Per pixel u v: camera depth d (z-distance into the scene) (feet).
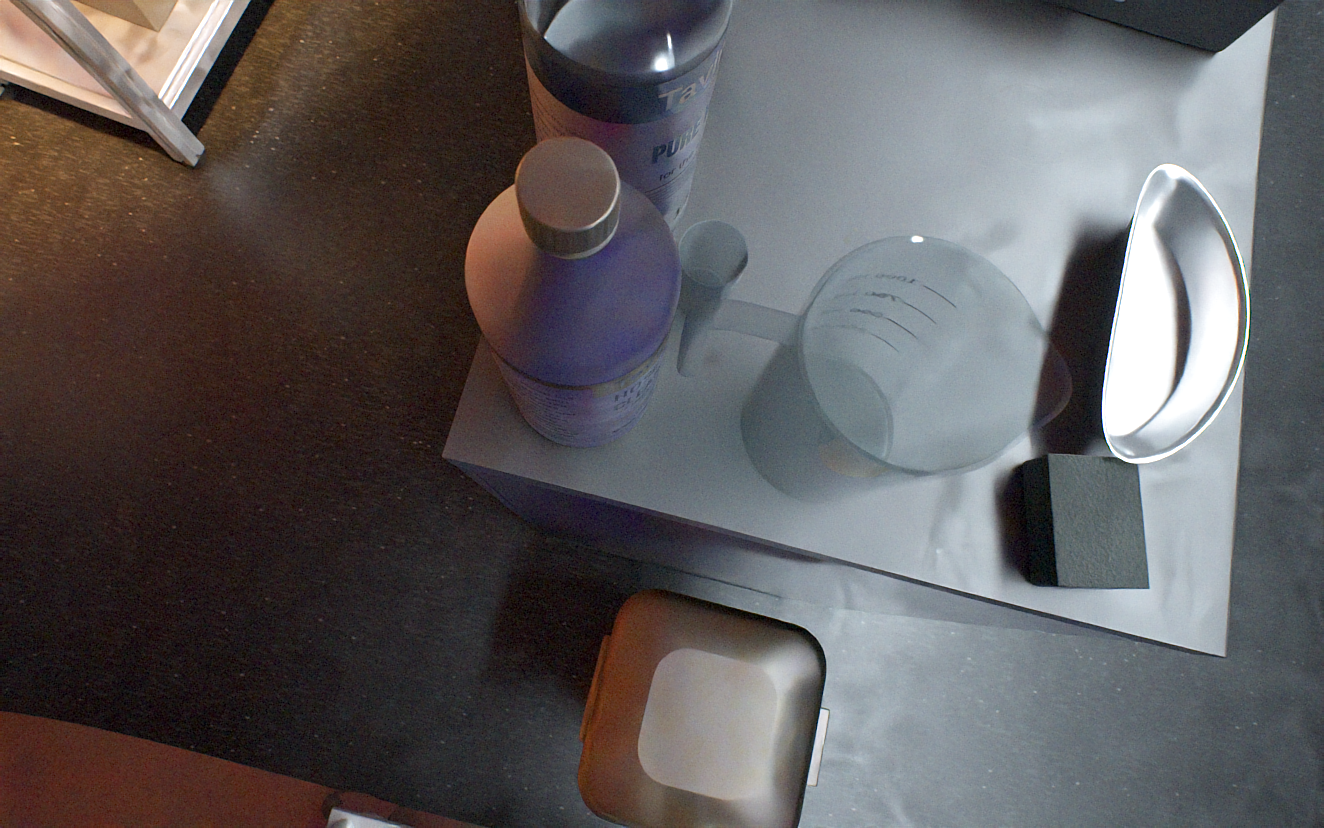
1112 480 1.458
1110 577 1.416
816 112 1.696
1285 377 4.802
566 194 0.760
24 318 4.230
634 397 1.190
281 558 4.066
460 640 4.049
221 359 4.272
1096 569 1.417
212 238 4.422
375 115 4.679
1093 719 4.232
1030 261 1.658
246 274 4.392
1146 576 1.422
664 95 1.021
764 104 1.689
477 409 1.486
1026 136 1.727
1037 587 1.500
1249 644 4.400
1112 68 1.789
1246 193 1.744
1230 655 4.377
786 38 1.732
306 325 4.355
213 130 4.570
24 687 3.827
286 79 4.684
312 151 4.593
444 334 4.411
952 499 1.525
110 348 4.233
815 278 1.608
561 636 4.095
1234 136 1.776
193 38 4.164
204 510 4.086
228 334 4.306
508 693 4.011
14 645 3.865
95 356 4.216
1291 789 4.239
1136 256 1.676
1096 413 1.531
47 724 3.799
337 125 4.644
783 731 2.970
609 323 0.901
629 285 0.892
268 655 3.954
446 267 4.502
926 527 1.508
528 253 0.855
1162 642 1.510
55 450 4.088
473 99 4.758
